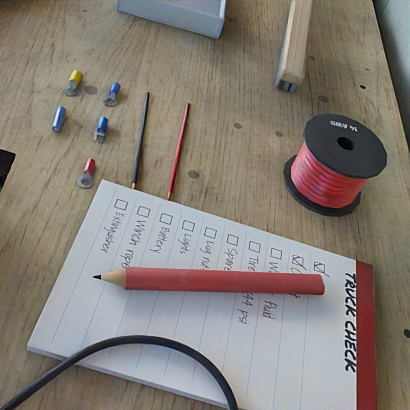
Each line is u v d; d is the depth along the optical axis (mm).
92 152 439
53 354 322
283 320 377
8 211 383
